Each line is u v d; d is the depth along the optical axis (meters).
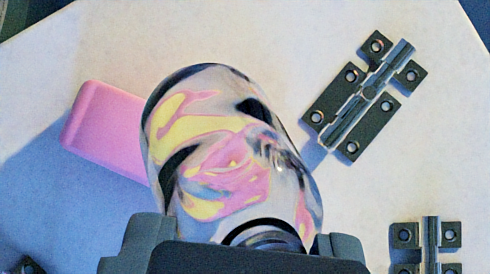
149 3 0.625
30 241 0.618
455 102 0.623
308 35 0.625
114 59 0.623
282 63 0.624
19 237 0.618
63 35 0.624
